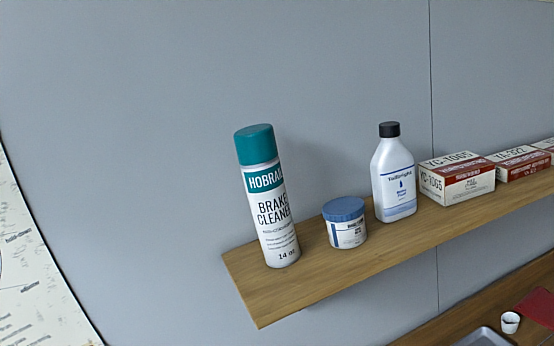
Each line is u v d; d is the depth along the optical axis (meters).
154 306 0.617
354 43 0.669
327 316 0.931
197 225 0.624
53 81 0.352
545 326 1.301
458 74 0.866
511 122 1.060
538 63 1.022
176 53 0.470
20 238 0.392
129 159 0.490
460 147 0.978
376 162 0.690
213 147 0.586
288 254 0.632
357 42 0.672
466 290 1.268
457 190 0.801
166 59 0.463
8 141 0.334
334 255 0.667
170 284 0.627
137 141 0.488
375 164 0.692
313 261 0.653
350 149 0.777
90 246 0.492
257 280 0.609
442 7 0.749
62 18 0.321
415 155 0.897
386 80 0.755
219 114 0.567
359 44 0.677
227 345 0.767
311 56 0.628
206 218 0.631
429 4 0.726
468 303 1.258
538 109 1.111
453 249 1.137
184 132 0.539
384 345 1.119
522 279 1.421
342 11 0.620
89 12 0.346
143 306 0.601
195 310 0.684
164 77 0.475
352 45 0.669
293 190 0.732
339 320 0.963
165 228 0.582
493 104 0.984
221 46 0.514
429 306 1.178
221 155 0.602
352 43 0.667
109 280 0.536
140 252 0.563
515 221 1.282
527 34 0.943
